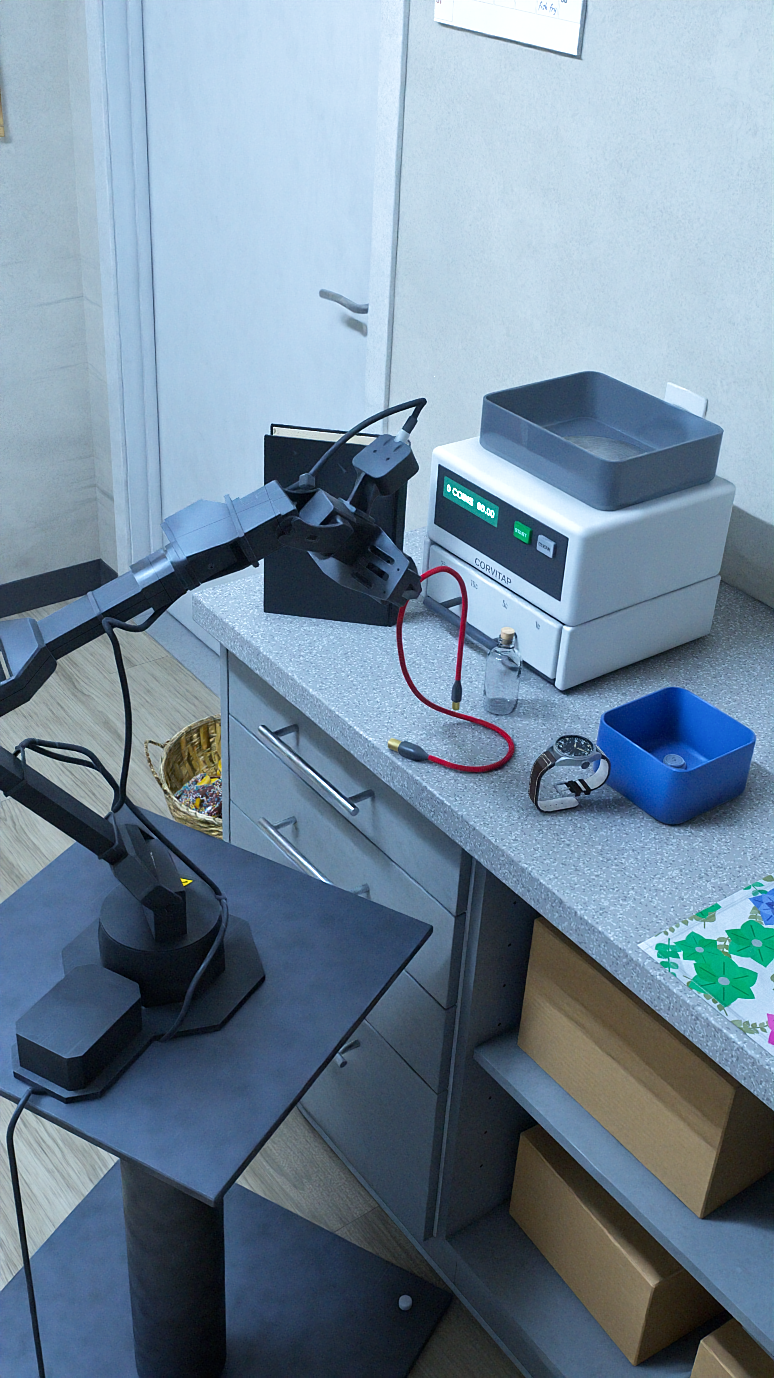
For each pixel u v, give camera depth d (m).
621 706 1.511
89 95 2.967
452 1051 1.734
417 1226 1.908
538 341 2.078
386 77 2.164
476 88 2.030
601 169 1.883
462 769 1.512
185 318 3.072
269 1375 1.890
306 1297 1.989
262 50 2.558
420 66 2.112
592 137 1.880
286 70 2.517
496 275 2.110
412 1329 1.956
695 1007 1.242
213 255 2.901
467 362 2.222
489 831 1.434
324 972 1.536
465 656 1.717
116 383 3.231
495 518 1.651
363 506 1.342
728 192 1.729
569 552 1.566
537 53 1.916
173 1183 1.306
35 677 1.239
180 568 1.261
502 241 2.078
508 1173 1.919
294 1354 1.916
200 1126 1.354
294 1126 2.253
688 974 1.273
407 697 1.634
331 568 1.376
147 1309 1.766
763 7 1.616
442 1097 1.766
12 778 1.310
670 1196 1.546
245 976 1.512
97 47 2.856
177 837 1.716
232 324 2.919
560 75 1.894
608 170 1.874
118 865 1.402
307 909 1.619
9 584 3.498
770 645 1.774
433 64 2.088
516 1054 1.708
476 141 2.062
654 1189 1.553
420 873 1.634
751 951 1.302
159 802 2.937
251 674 1.834
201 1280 1.742
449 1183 1.841
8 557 3.468
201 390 3.106
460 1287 2.003
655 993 1.280
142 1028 1.441
